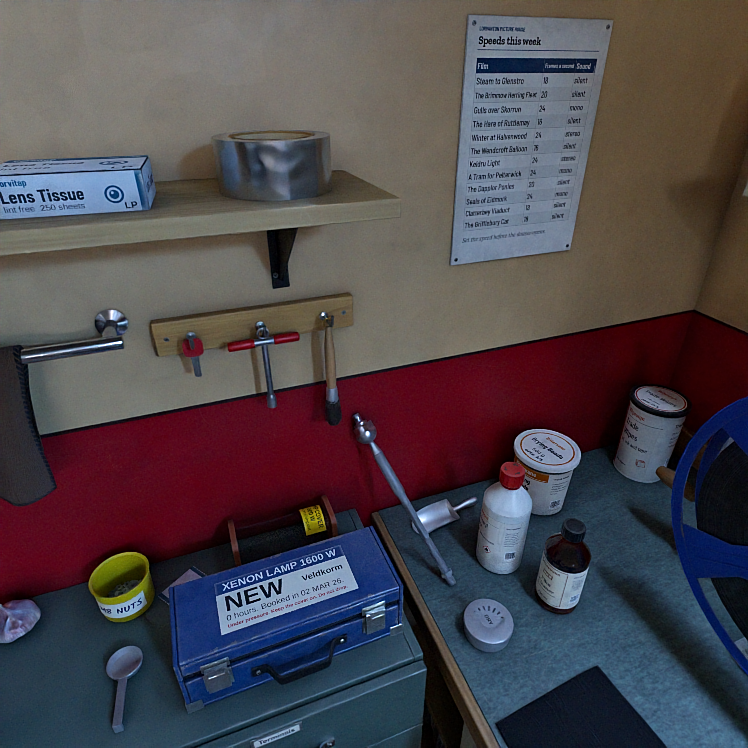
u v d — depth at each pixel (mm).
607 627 729
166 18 496
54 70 484
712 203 867
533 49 633
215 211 434
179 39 507
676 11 680
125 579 763
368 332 745
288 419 767
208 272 623
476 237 730
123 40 492
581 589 729
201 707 617
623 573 808
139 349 638
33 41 470
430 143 646
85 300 589
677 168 805
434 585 790
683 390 1034
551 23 625
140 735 594
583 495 957
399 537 872
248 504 817
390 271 711
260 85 550
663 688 657
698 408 1010
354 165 625
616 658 690
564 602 729
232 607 628
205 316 633
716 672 674
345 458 844
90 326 604
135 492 733
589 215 787
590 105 696
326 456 827
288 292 672
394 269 712
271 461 793
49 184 409
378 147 625
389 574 670
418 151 645
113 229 405
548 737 608
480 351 838
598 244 820
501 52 621
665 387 973
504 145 679
